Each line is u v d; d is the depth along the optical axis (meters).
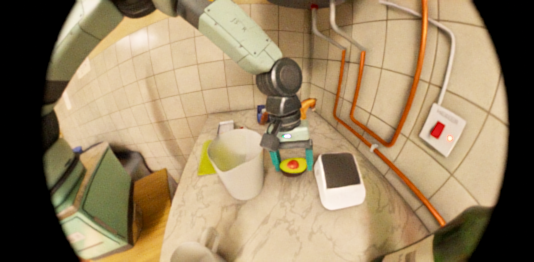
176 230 0.176
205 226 0.201
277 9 0.493
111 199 0.120
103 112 0.430
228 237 0.189
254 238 0.193
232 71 0.620
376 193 0.254
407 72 0.193
